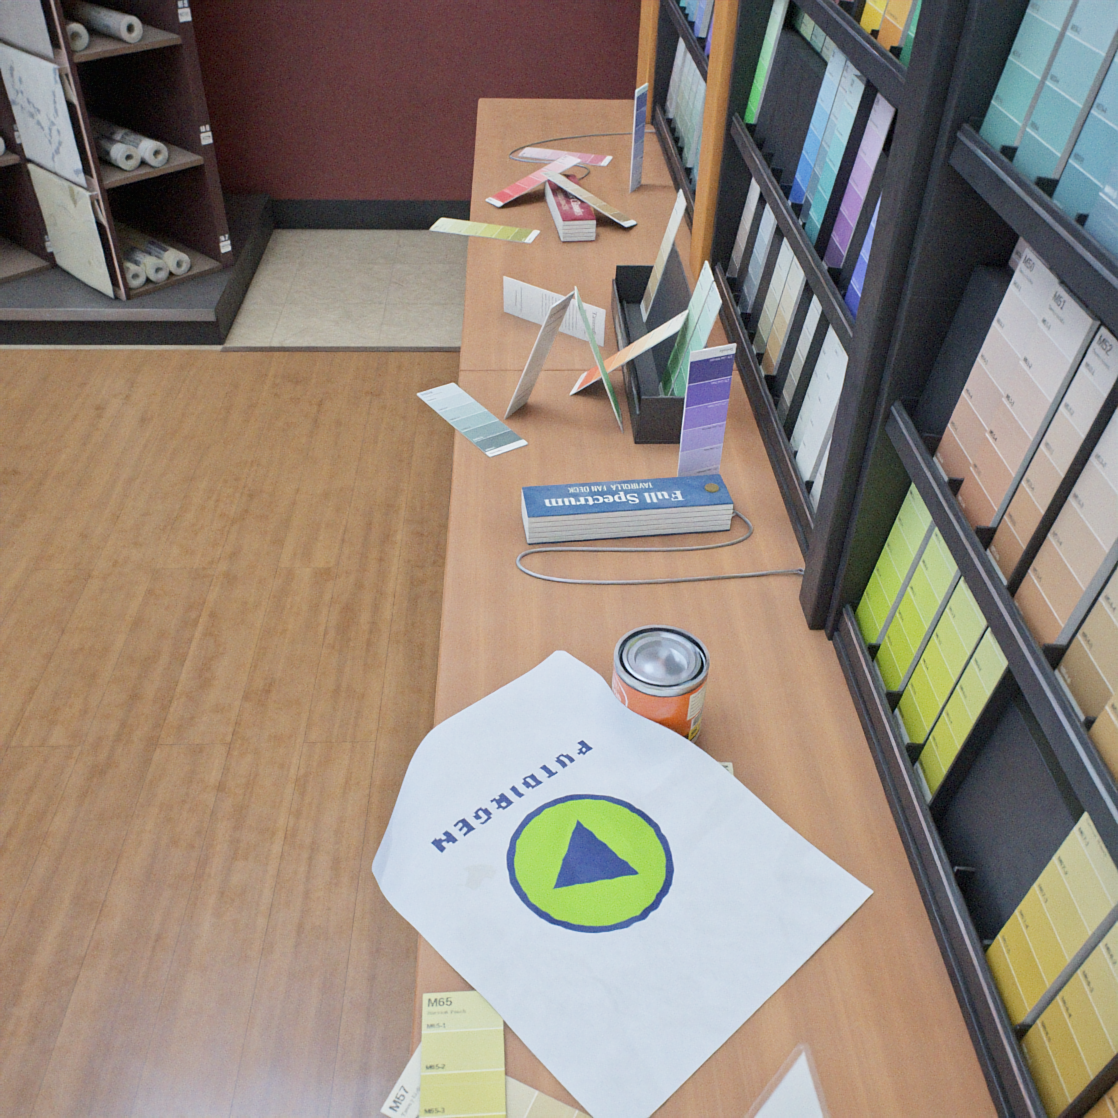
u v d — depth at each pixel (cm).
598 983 70.3
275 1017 151.4
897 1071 66.3
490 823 80.0
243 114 353.6
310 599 221.9
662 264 141.2
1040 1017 62.6
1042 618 61.5
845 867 77.9
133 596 221.6
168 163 296.0
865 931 73.8
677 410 119.6
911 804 78.5
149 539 236.7
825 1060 66.7
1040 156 62.1
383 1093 143.4
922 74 69.9
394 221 376.6
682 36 179.3
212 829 176.3
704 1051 66.9
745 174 144.3
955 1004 69.8
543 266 160.5
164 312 298.7
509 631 97.0
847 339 92.5
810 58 119.3
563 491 108.4
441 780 83.1
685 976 70.8
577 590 101.7
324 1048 148.1
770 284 130.3
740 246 146.7
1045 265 66.4
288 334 314.5
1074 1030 59.4
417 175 367.6
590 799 81.8
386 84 349.4
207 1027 150.1
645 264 161.7
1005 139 66.0
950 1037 68.0
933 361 79.8
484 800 81.6
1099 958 58.0
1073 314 62.1
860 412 84.0
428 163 365.2
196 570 228.6
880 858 78.6
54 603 219.4
